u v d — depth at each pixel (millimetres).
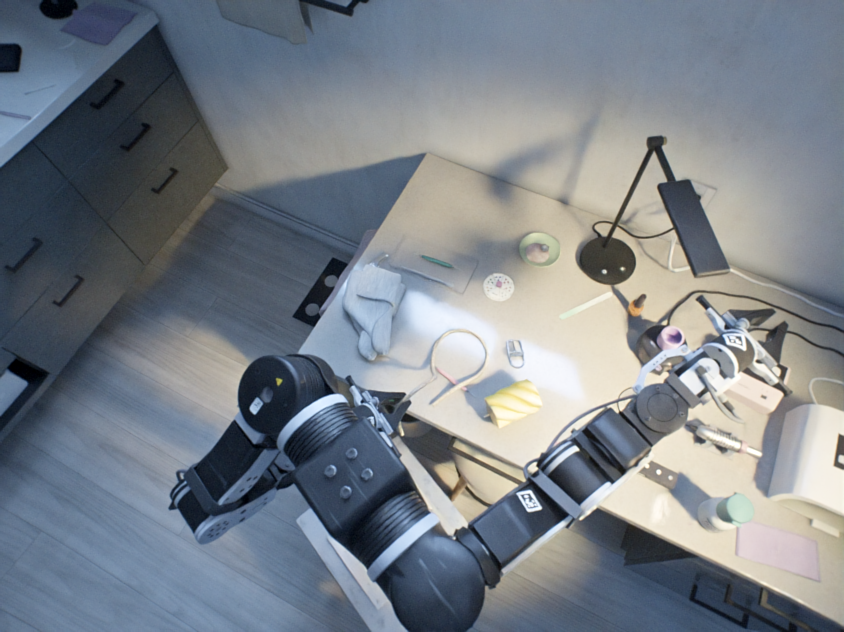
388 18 1170
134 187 1728
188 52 1602
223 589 1684
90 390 1981
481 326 1240
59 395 1974
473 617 581
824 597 987
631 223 1344
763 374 756
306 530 1314
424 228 1364
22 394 1683
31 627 1653
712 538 1033
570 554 1711
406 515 625
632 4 911
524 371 1189
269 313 2108
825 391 1156
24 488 1830
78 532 1764
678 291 1270
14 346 1554
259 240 2259
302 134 1683
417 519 627
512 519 639
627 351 1206
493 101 1226
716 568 1140
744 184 1101
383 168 1632
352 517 603
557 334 1227
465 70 1191
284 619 1645
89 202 1596
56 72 1402
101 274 1745
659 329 1179
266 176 2018
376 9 1165
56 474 1848
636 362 1194
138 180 1731
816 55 848
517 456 1109
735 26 864
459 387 1160
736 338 745
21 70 1405
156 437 1900
